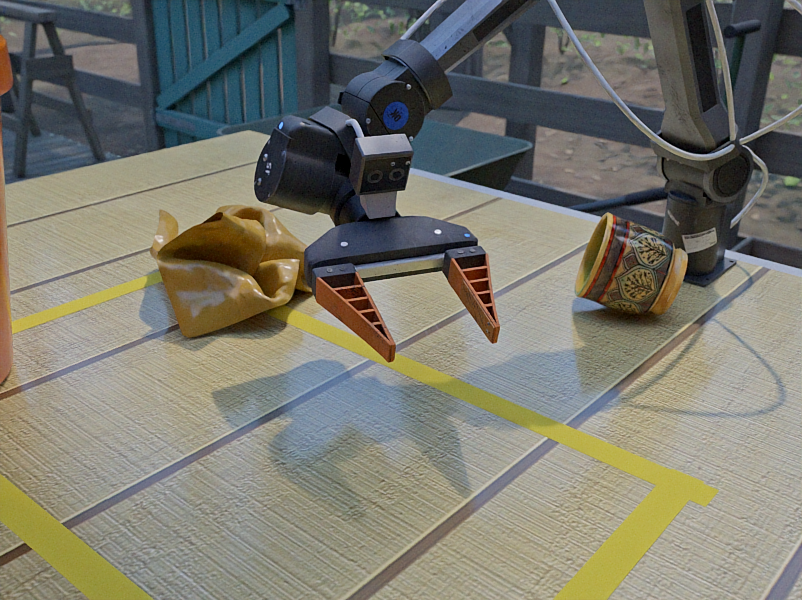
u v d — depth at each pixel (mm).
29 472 618
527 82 3154
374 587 523
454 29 728
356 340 813
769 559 553
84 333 814
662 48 855
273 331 826
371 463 637
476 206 1175
